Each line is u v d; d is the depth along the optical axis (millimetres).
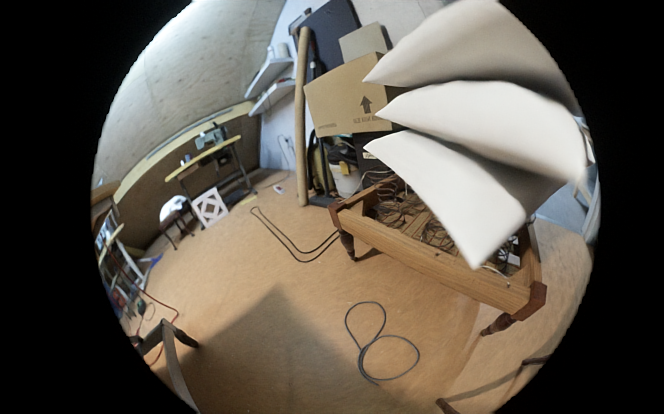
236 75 1180
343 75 460
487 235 106
